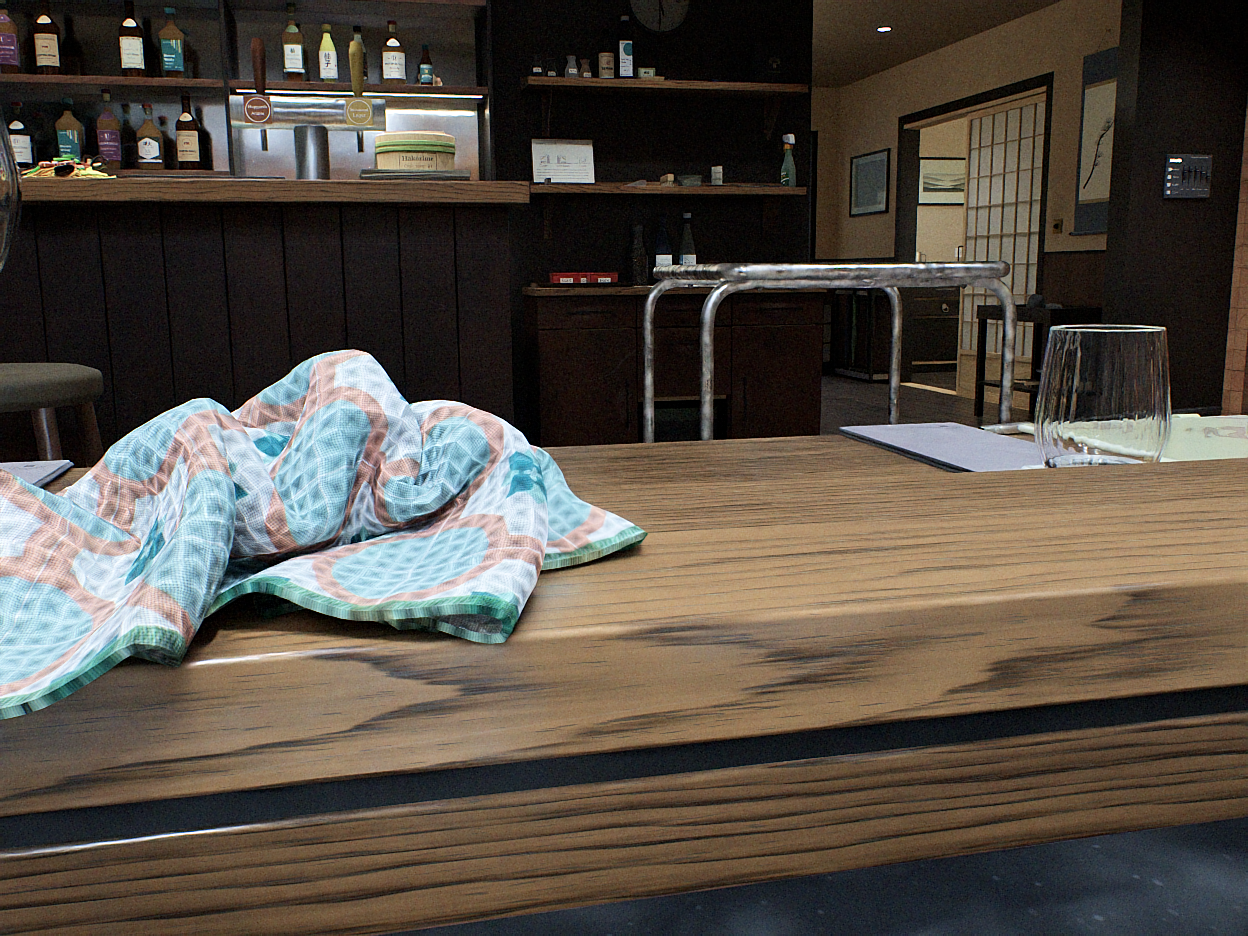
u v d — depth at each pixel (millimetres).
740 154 4792
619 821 302
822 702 305
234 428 309
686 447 875
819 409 4647
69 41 4129
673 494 459
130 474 310
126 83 3992
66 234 2271
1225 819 339
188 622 253
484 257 2466
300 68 4130
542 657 285
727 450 858
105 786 266
